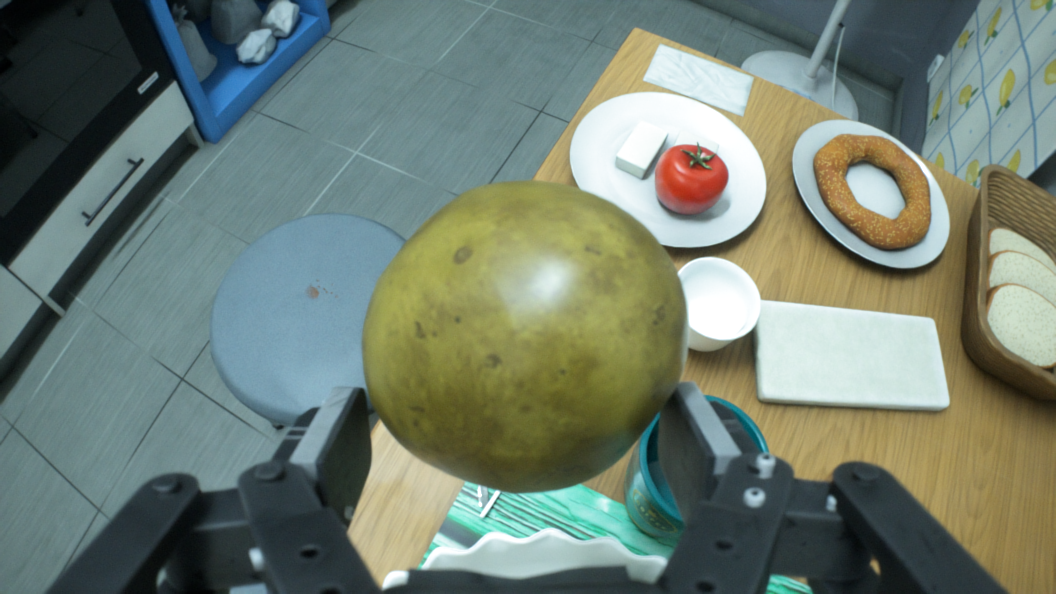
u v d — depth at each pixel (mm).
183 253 1372
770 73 1708
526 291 109
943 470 458
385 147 1542
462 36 1760
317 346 793
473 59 1712
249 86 1553
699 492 115
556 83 1677
